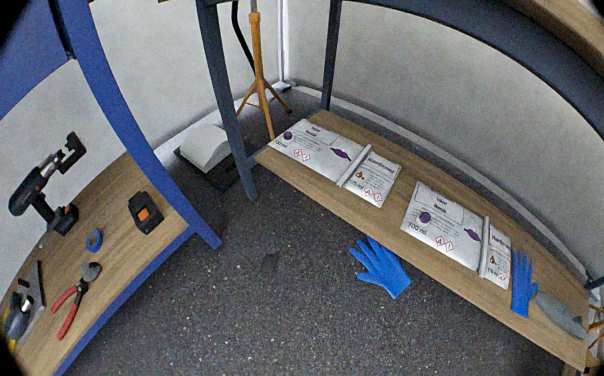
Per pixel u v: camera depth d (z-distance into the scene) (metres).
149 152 0.287
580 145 0.329
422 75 0.752
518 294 0.345
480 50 0.498
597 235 0.325
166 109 0.786
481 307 0.350
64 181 0.458
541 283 0.348
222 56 0.343
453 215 0.484
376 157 0.608
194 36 0.673
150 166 0.302
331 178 0.564
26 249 0.289
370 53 0.841
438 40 0.594
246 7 0.753
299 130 0.673
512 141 0.614
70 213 0.380
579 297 0.256
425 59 0.691
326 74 0.718
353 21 0.765
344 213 0.516
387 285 0.582
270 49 1.063
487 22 0.080
